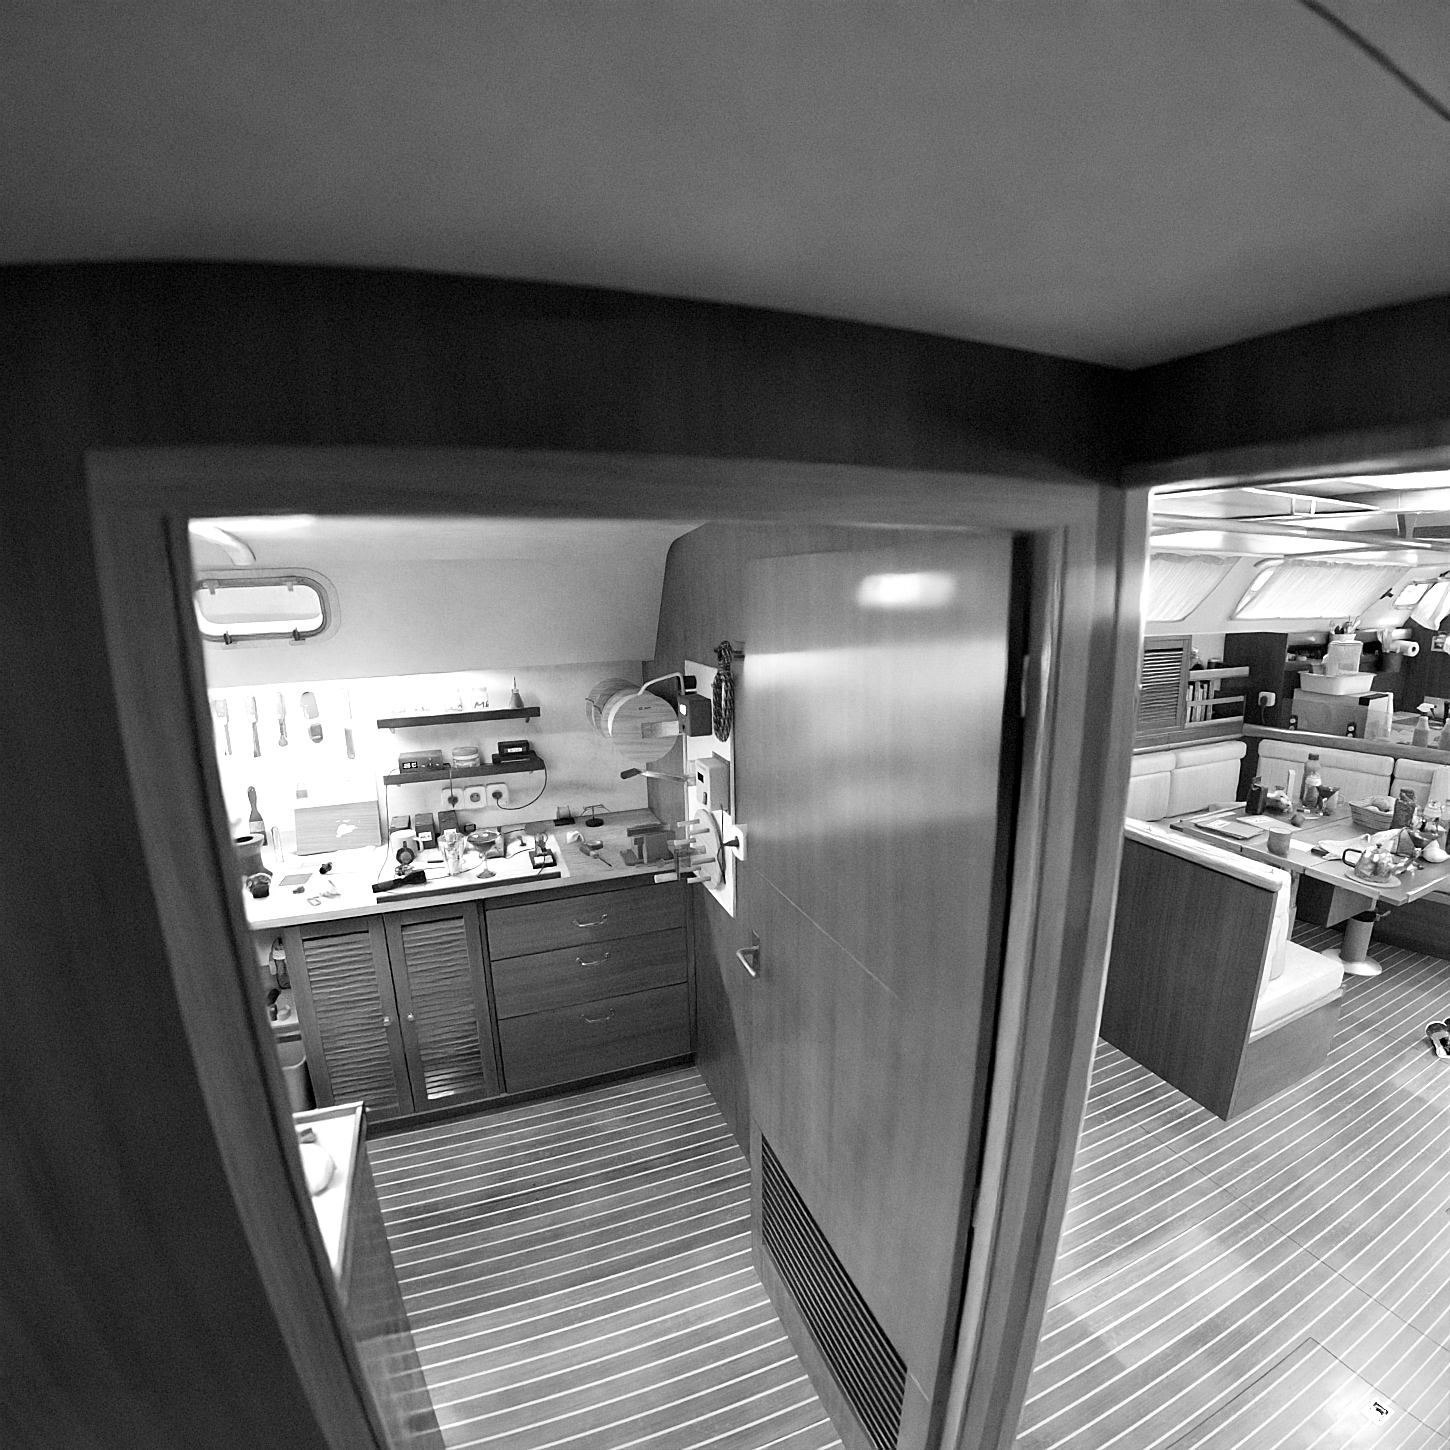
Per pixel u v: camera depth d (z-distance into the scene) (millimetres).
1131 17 238
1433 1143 1984
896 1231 1089
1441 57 211
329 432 478
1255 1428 1257
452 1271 1784
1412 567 4011
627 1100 2481
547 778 2824
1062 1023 875
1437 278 428
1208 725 4088
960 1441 995
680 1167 2171
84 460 425
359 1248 980
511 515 530
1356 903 2841
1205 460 655
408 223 412
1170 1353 1480
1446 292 450
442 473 501
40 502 419
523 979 2315
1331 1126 2143
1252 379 610
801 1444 1357
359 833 2538
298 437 472
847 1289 1298
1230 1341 1482
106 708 456
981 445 675
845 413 618
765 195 397
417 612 2228
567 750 2834
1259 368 602
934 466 660
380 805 2609
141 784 463
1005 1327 977
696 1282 1769
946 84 292
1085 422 718
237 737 2378
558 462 529
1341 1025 2677
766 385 588
